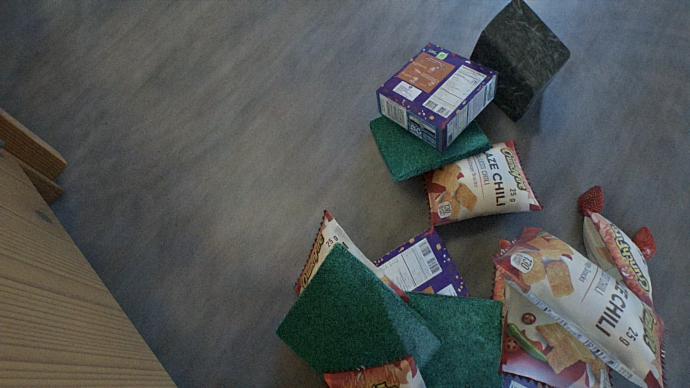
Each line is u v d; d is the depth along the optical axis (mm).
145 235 572
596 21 660
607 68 627
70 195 602
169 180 601
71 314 336
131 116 646
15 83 684
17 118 658
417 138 561
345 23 689
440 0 695
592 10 669
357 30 682
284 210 574
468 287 521
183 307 533
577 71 628
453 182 518
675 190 552
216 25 704
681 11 658
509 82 560
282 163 601
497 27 551
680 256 520
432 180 542
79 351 303
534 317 387
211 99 649
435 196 525
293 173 594
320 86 646
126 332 405
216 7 719
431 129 522
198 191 592
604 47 641
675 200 547
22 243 357
